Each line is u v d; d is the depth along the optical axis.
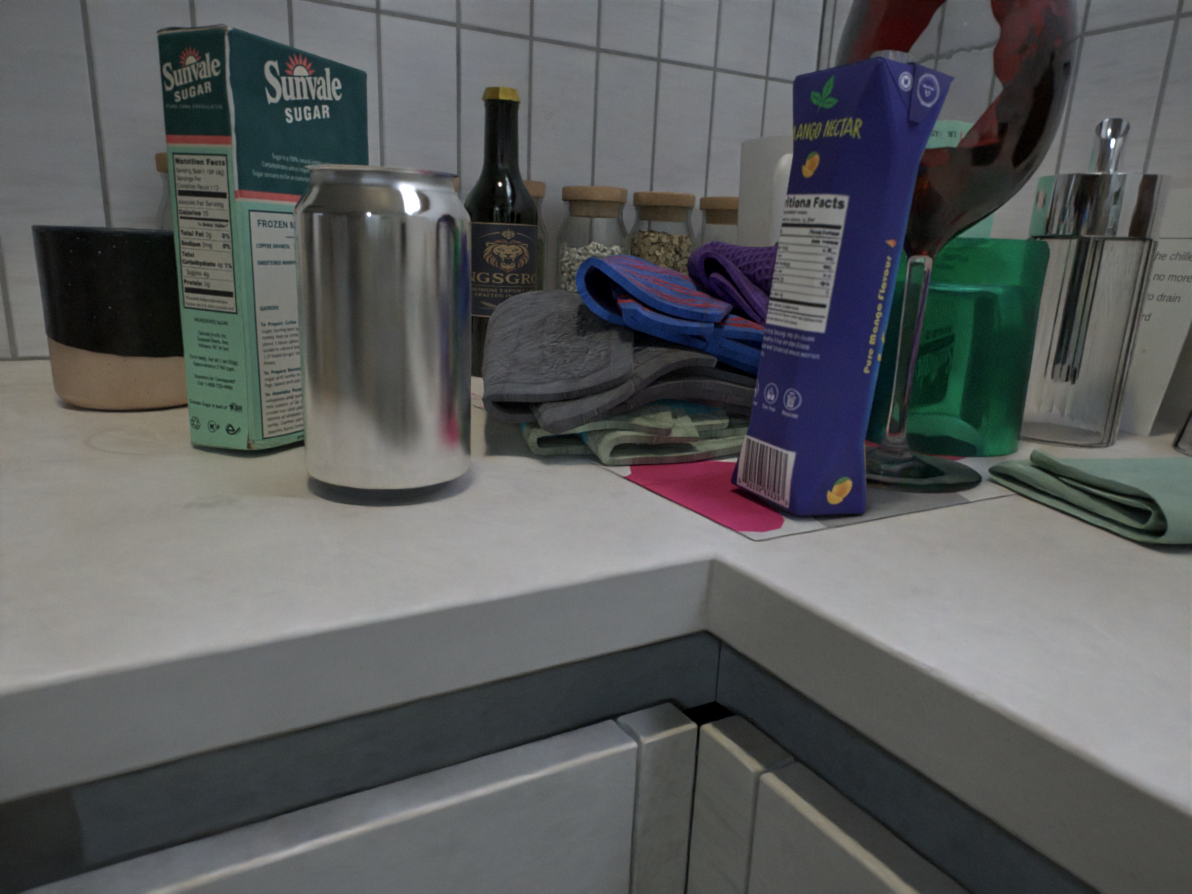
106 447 0.383
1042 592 0.260
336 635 0.222
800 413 0.310
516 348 0.427
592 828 0.286
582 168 0.788
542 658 0.258
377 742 0.293
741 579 0.271
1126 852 0.172
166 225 0.631
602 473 0.373
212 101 0.338
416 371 0.305
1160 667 0.216
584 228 0.805
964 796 0.205
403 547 0.276
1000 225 0.733
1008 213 0.725
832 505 0.317
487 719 0.314
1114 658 0.219
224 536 0.279
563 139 0.772
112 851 0.257
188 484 0.334
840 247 0.295
